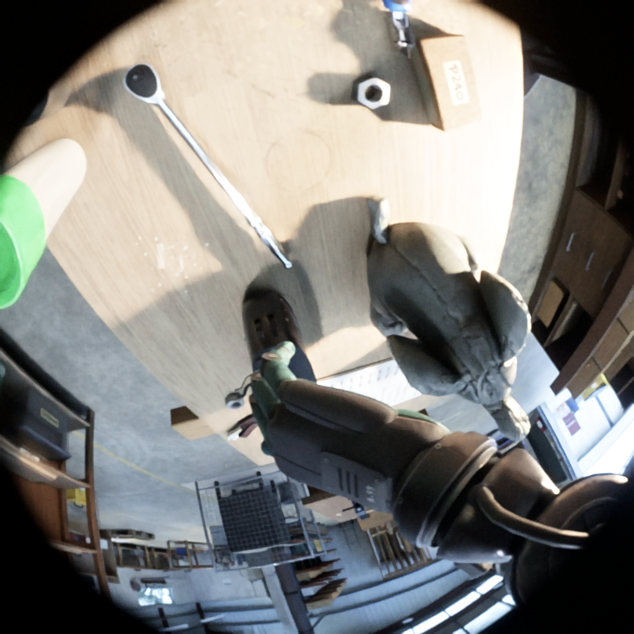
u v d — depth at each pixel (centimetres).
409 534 11.6
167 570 717.2
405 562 818.6
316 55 21.2
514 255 166.1
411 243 32.9
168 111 20.2
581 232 130.9
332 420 16.0
